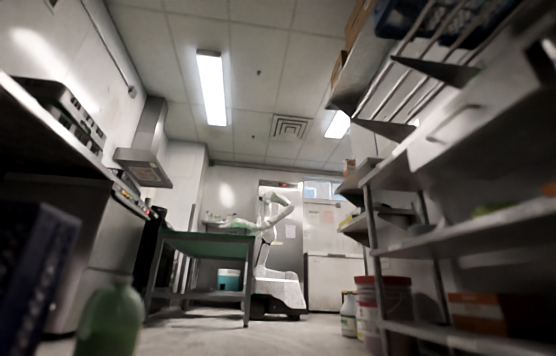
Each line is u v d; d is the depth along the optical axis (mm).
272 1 2144
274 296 2365
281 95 3167
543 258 811
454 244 829
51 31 1687
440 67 1069
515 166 825
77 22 1919
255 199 4629
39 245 543
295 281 2551
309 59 2660
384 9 924
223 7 2208
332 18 2254
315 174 4995
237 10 2226
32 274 532
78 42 1947
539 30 531
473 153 763
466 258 1089
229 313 2828
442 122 727
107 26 2297
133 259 1816
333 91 2233
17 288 496
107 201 1417
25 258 508
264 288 2376
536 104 564
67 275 1242
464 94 708
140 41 2552
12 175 1403
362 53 1904
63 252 625
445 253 999
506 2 935
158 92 3214
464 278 1091
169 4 2205
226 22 2326
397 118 1700
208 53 2584
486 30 987
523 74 552
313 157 4581
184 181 3964
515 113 594
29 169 1464
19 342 512
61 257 613
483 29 984
